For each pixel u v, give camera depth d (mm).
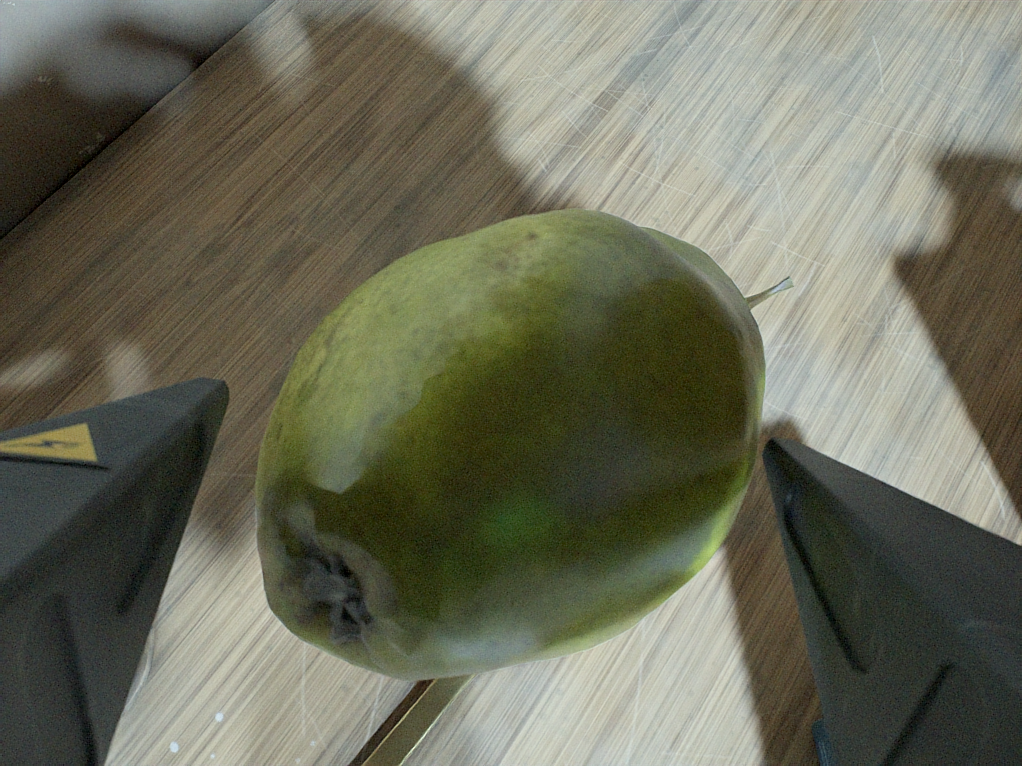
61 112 329
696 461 86
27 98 314
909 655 71
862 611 80
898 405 274
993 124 326
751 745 230
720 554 255
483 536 79
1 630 52
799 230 309
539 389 81
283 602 92
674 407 85
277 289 310
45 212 334
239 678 246
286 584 91
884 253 302
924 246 302
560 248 91
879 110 333
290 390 101
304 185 332
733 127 333
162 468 79
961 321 287
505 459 79
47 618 60
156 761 237
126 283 315
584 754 231
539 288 87
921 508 88
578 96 346
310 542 88
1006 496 258
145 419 85
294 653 249
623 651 243
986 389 275
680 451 84
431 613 79
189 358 298
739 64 349
